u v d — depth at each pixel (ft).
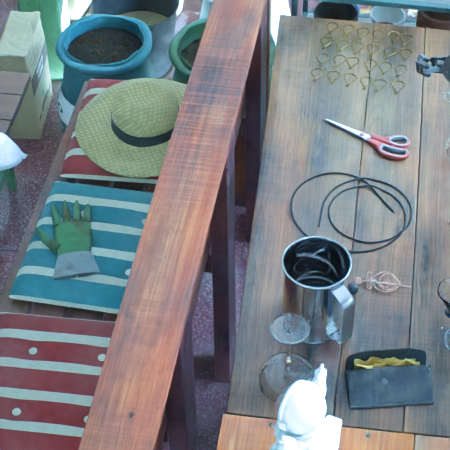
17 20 11.863
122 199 9.465
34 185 11.850
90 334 8.535
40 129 12.283
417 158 8.495
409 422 6.949
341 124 8.723
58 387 8.211
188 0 13.948
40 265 8.999
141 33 11.513
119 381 6.580
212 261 9.028
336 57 9.298
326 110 8.865
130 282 7.076
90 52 11.487
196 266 7.156
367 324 7.465
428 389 7.034
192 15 13.741
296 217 8.113
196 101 8.193
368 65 9.225
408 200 8.187
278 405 6.019
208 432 9.814
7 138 9.052
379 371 7.040
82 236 9.099
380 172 8.401
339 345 7.354
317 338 7.328
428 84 9.061
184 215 7.449
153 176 9.643
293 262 7.337
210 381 10.174
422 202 8.192
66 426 7.990
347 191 8.276
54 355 8.405
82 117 10.126
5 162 9.105
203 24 11.472
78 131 10.009
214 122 8.041
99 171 9.734
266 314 7.535
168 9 12.847
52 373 8.295
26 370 8.316
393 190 8.276
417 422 6.947
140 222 9.322
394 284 7.687
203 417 9.918
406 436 6.870
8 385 8.228
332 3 10.417
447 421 6.947
